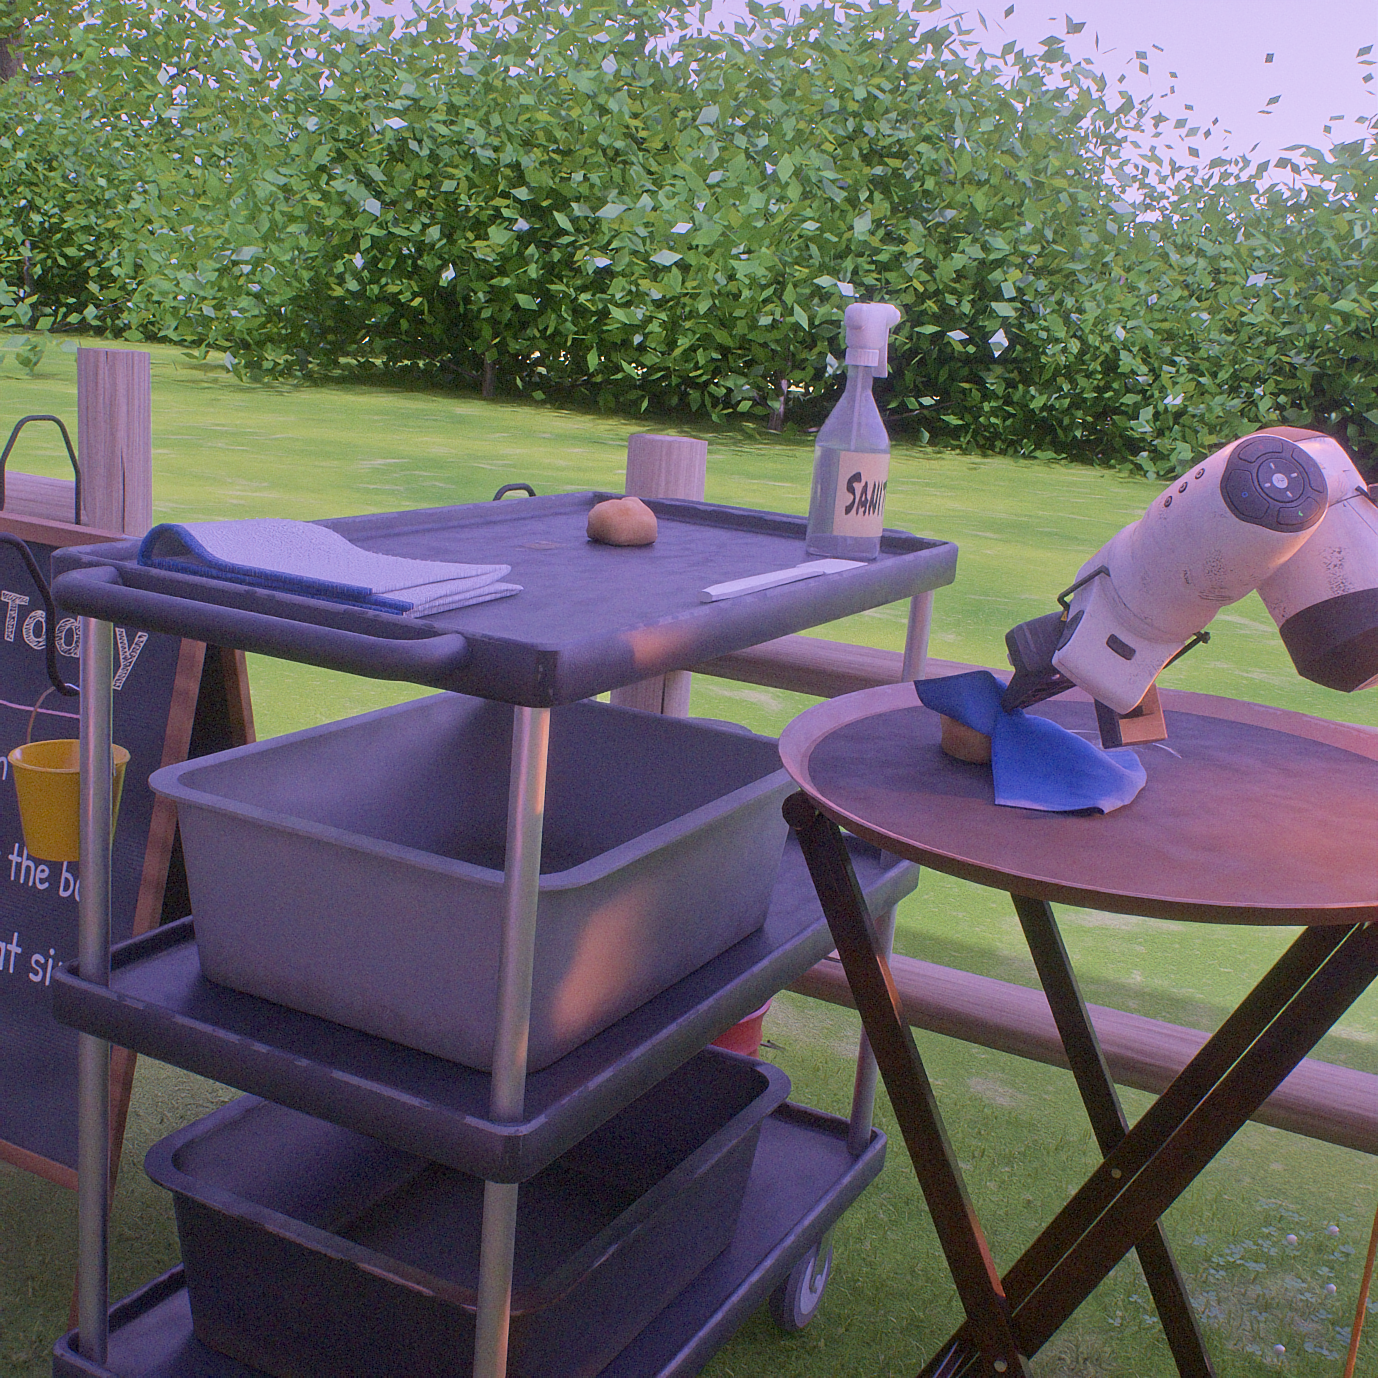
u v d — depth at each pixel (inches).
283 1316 57.20
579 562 63.24
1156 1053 76.38
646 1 637.56
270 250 642.26
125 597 46.87
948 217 556.57
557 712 71.49
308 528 56.72
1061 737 52.08
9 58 1148.25
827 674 80.71
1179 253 684.61
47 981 73.40
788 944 62.71
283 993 55.14
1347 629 43.35
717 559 66.99
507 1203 48.45
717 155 498.30
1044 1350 77.39
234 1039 51.26
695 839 57.78
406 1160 71.90
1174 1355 62.89
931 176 547.83
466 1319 52.97
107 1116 56.38
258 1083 51.02
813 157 525.24
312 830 51.76
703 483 85.00
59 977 54.53
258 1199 63.64
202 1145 60.72
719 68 667.49
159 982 56.53
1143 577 44.54
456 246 635.45
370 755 65.38
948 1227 50.03
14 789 74.77
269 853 53.75
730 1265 67.80
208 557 51.50
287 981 54.90
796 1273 75.18
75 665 73.50
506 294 675.29
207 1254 58.27
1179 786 53.16
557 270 632.87
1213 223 499.85
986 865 41.63
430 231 624.82
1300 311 608.33
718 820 59.11
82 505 102.14
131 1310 60.92
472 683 44.96
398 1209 69.59
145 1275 77.20
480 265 649.11
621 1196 72.10
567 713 71.27
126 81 1028.90
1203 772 55.19
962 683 52.95
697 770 68.64
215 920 55.77
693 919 59.65
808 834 50.12
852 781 50.51
